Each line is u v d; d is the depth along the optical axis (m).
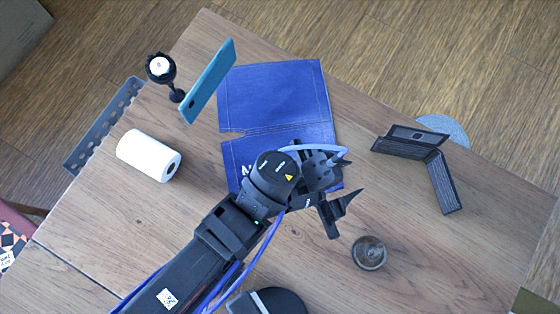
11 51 1.722
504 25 1.832
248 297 0.531
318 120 0.917
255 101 0.929
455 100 1.741
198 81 0.719
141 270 0.838
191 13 1.844
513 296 0.827
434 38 1.815
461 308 0.821
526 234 0.858
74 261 0.842
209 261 0.555
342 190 0.881
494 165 0.895
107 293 0.827
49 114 1.721
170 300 0.522
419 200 0.876
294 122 0.916
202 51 0.963
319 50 1.799
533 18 1.841
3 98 1.739
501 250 0.850
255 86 0.938
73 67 1.776
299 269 0.839
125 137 0.841
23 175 1.655
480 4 1.858
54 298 0.824
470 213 0.869
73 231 0.858
